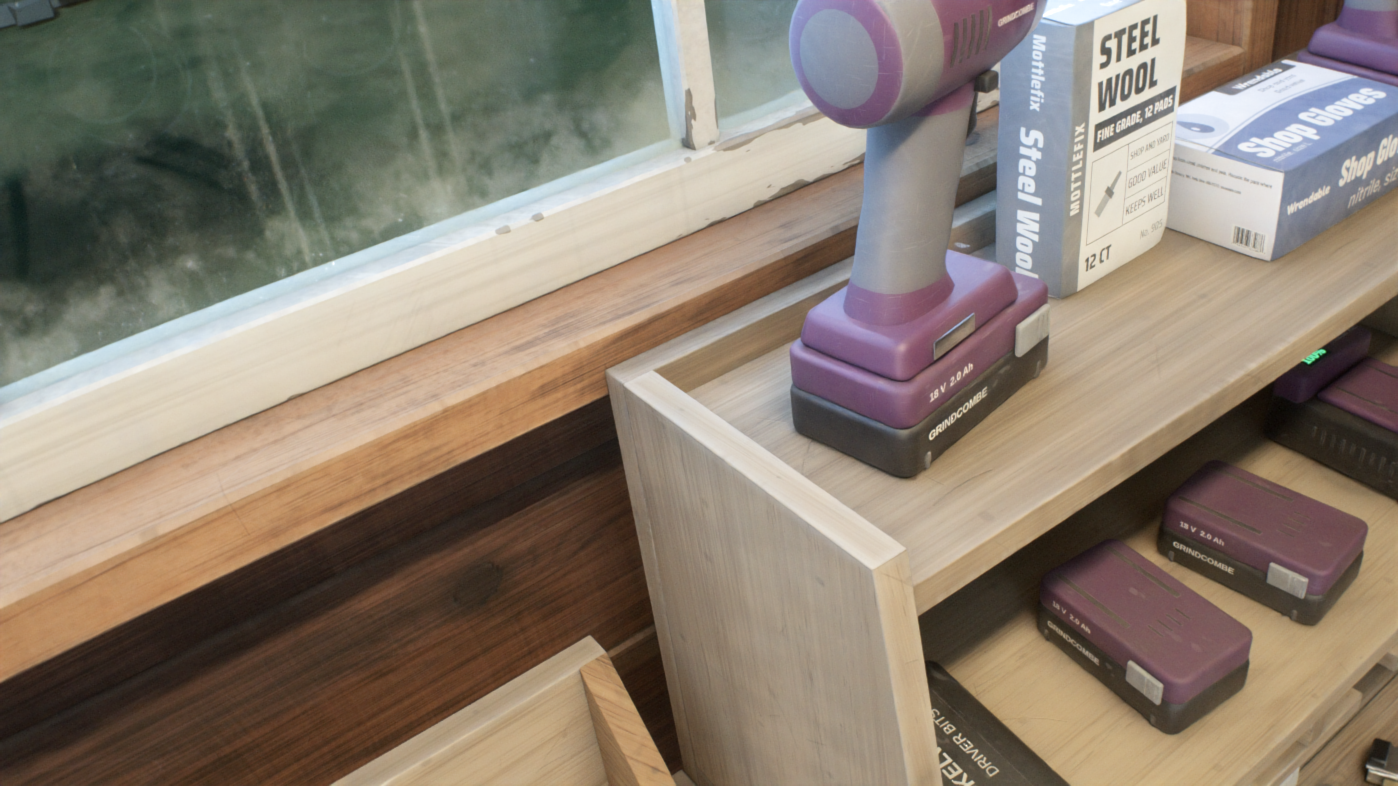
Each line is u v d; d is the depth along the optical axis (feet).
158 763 2.040
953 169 1.591
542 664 2.074
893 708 1.539
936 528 1.587
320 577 2.087
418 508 2.152
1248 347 1.866
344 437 1.692
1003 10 1.475
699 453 1.715
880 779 1.665
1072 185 1.931
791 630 1.706
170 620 1.944
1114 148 1.964
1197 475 2.713
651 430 1.832
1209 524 2.576
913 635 1.510
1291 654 2.436
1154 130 2.019
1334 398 2.868
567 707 2.079
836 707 1.687
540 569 2.395
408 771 1.914
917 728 1.570
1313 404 2.891
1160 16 1.900
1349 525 2.515
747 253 2.042
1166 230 2.223
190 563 1.603
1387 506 2.773
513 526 2.306
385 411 1.738
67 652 1.854
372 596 2.173
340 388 1.809
